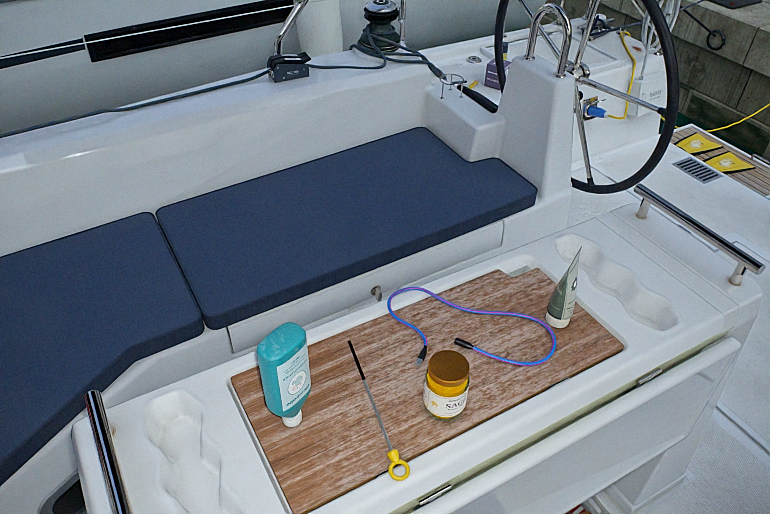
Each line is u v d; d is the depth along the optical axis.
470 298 1.276
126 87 2.867
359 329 1.206
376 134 2.336
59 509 1.584
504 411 1.082
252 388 1.097
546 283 1.313
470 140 2.203
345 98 2.211
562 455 1.125
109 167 1.902
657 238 1.429
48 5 2.448
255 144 2.099
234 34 2.960
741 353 2.206
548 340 1.193
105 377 1.506
